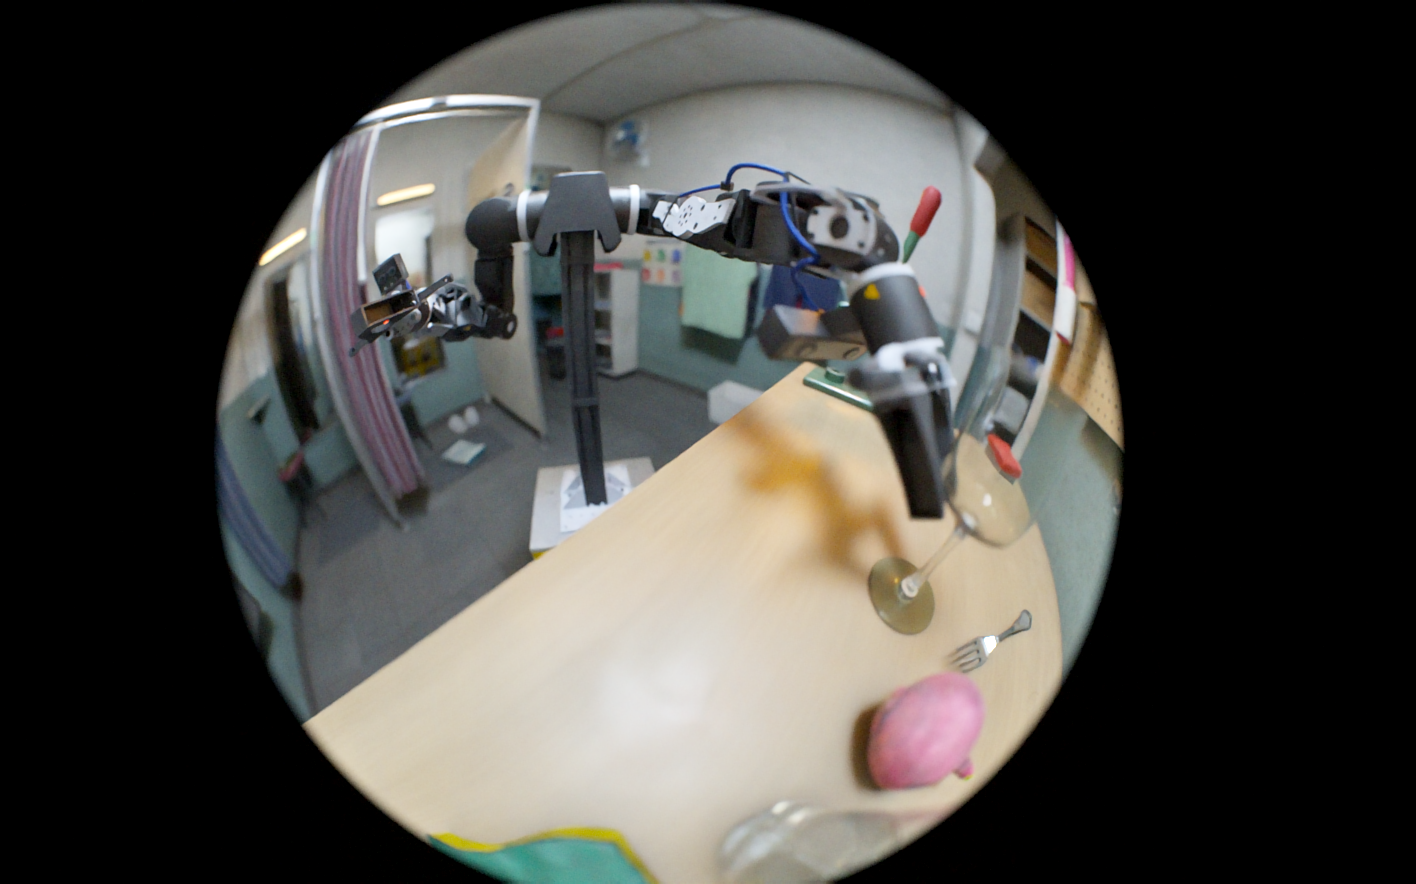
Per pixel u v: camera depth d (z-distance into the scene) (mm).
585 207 351
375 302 159
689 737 105
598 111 1268
